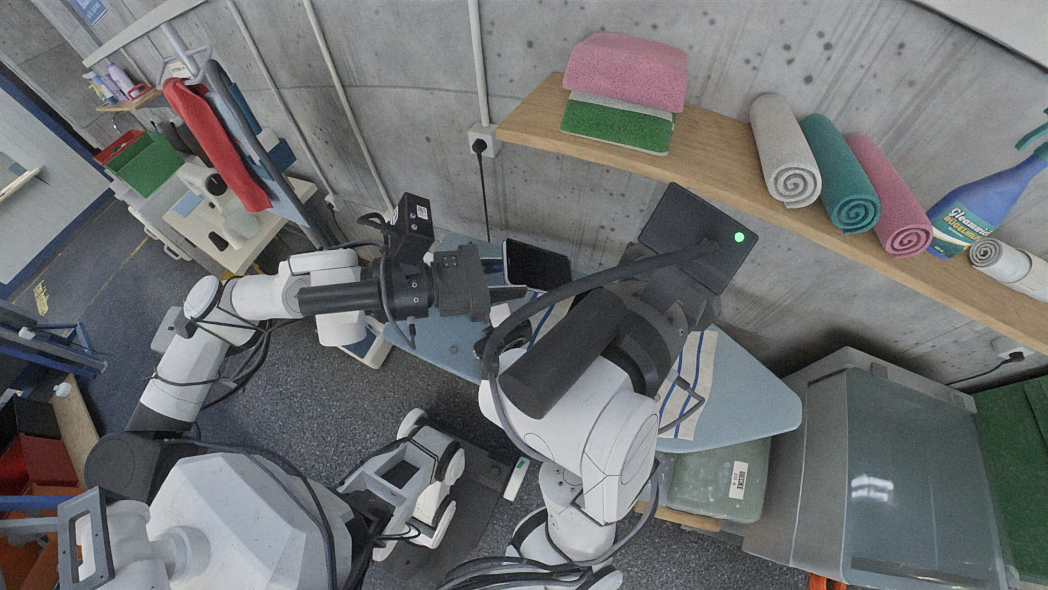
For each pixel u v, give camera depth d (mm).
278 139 611
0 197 1535
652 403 177
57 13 803
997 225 235
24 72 884
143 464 228
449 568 956
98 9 703
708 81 472
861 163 357
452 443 864
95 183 2590
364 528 414
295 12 597
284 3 576
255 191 728
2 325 848
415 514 945
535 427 188
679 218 183
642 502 897
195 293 341
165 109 1353
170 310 1171
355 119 906
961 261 324
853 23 276
